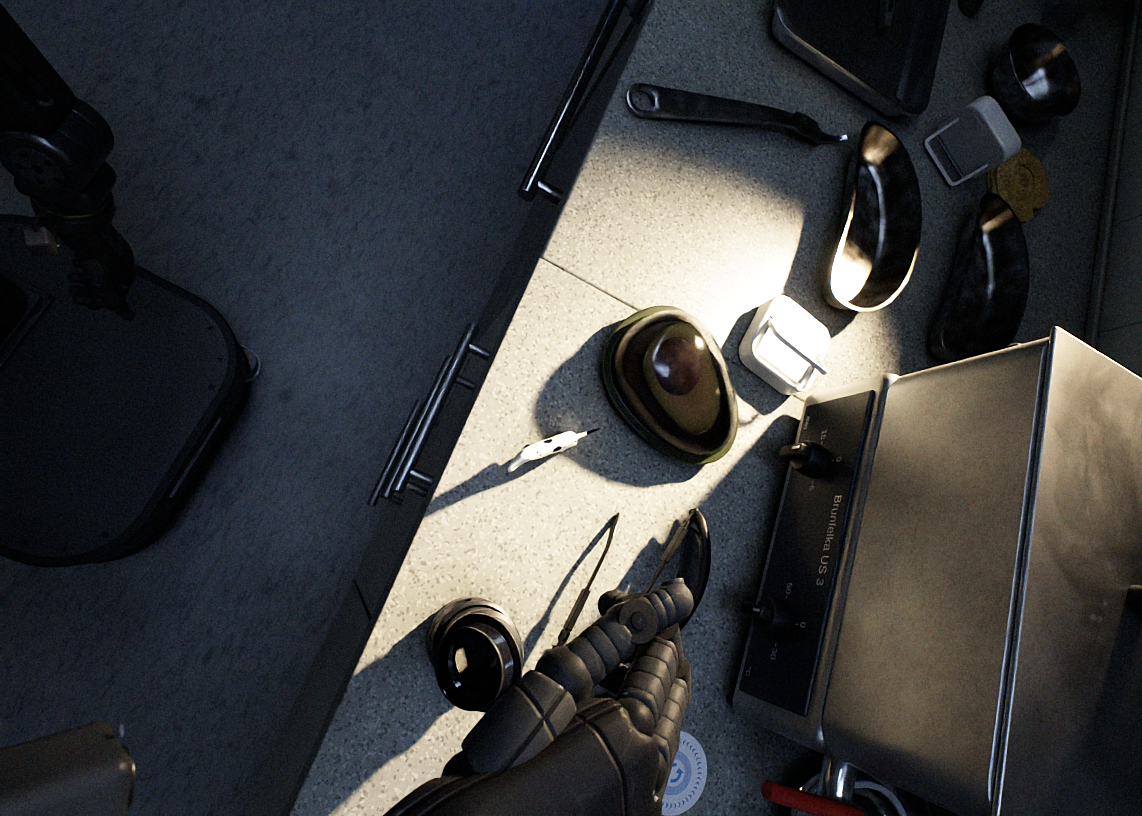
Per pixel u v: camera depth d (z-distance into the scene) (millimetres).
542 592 473
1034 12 823
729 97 621
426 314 1401
